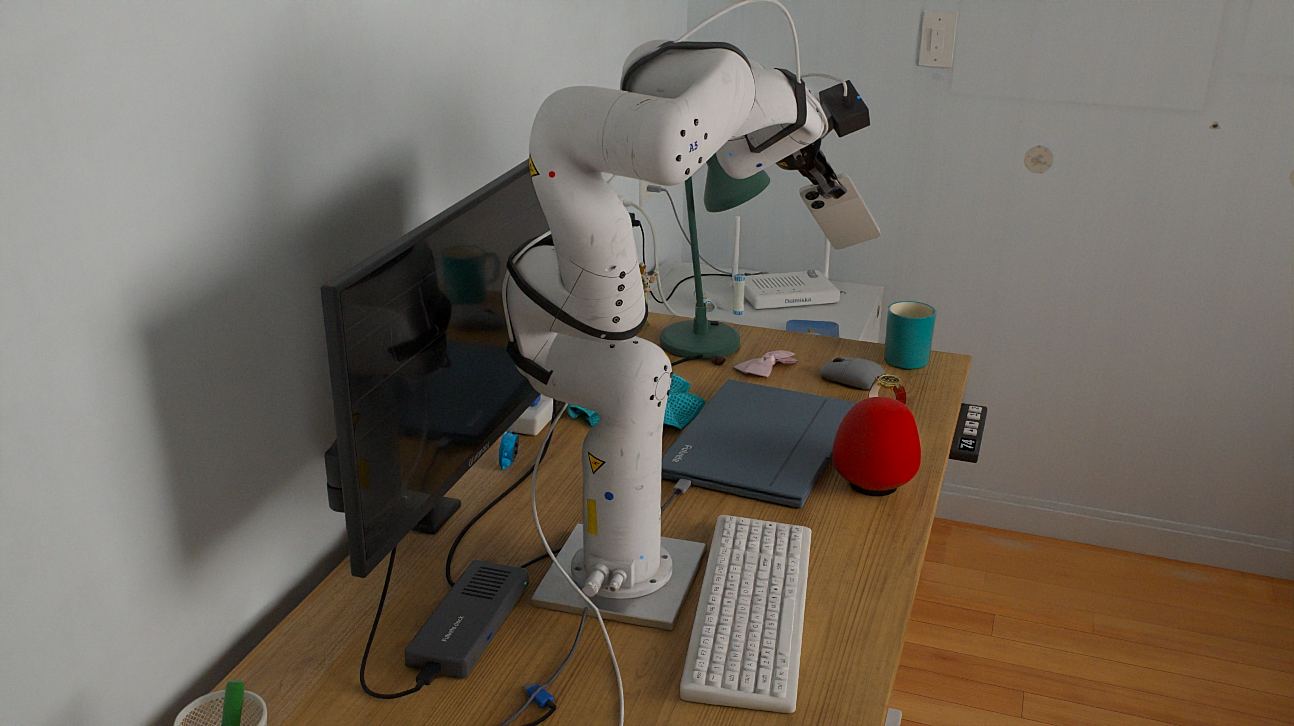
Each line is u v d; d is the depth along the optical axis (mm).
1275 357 2699
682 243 3036
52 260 1111
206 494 1369
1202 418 2801
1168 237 2670
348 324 1185
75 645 1210
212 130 1292
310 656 1406
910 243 2854
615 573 1479
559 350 1420
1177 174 2615
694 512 1695
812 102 1517
